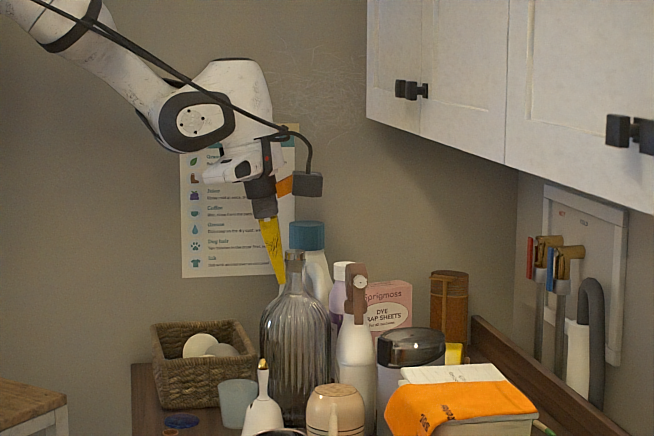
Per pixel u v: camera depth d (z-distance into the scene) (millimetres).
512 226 2031
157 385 1750
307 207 1942
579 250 1712
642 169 859
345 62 1910
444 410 1272
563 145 1017
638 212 1538
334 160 1937
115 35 1410
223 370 1678
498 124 1195
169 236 1899
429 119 1470
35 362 1888
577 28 994
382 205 1971
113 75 1568
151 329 1827
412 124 1559
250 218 1922
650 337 1511
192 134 1491
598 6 948
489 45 1239
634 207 875
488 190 2009
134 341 1919
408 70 1601
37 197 1840
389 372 1495
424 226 1995
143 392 1760
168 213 1892
